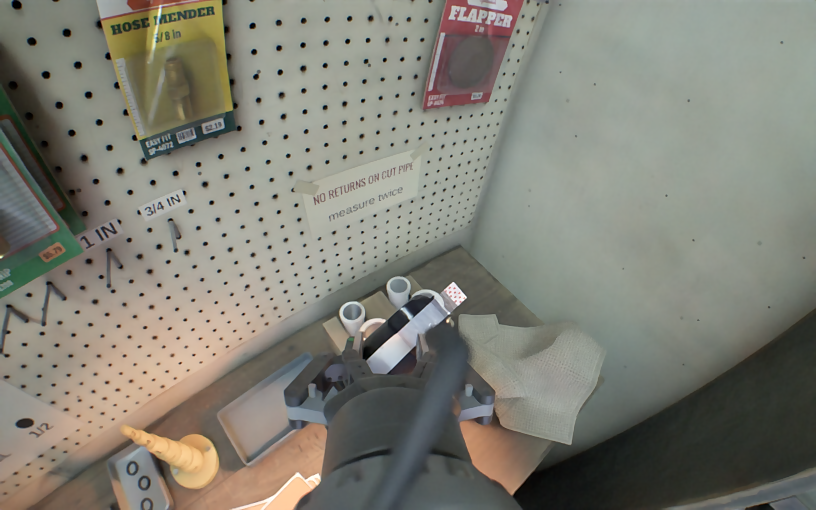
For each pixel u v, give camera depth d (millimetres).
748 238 457
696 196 482
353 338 249
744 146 401
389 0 269
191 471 313
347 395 174
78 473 214
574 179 610
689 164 466
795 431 288
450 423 152
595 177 581
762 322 496
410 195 541
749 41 326
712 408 517
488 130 576
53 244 107
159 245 235
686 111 429
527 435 593
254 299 398
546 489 1001
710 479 362
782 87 330
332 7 231
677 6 356
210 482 335
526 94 581
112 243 181
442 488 89
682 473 434
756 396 417
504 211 764
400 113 403
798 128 342
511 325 741
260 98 245
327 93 300
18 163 65
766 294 473
